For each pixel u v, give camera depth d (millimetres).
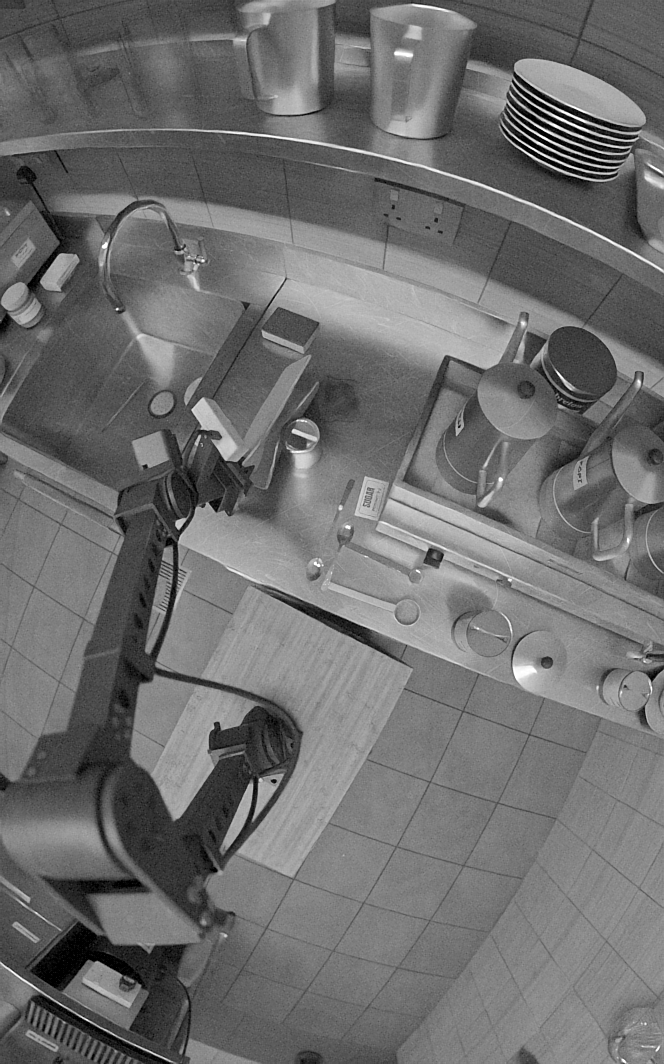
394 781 1466
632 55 229
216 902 1360
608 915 842
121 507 472
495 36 287
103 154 663
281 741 614
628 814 1047
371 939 1311
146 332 1201
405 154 333
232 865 1400
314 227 744
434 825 1421
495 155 335
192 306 982
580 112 240
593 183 329
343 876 1384
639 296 556
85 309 970
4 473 1760
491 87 357
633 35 205
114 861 166
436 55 239
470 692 1528
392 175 352
